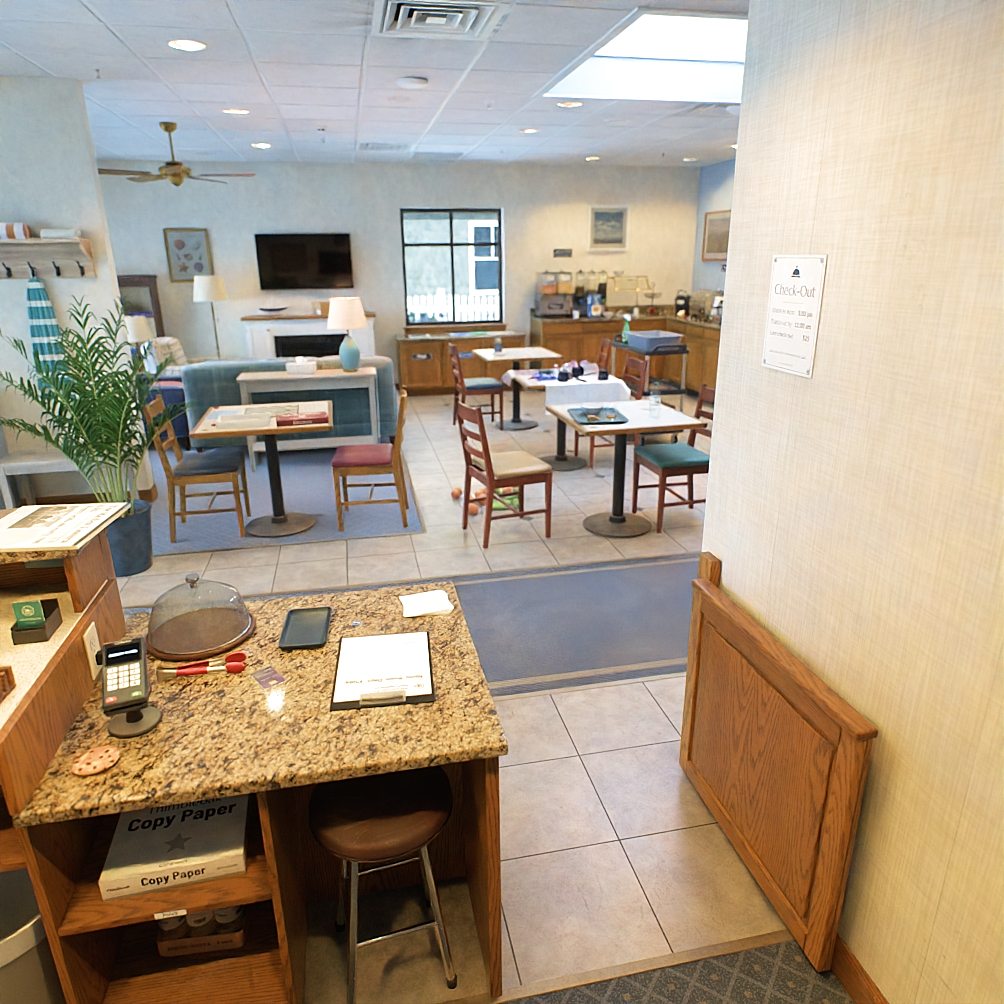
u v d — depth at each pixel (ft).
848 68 4.933
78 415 11.999
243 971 5.495
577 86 16.399
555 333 29.715
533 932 6.214
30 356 15.763
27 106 14.341
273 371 19.871
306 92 15.853
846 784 5.138
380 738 4.827
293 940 5.375
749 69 6.089
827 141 5.200
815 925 5.653
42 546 5.175
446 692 5.325
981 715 4.264
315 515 16.271
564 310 30.412
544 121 19.668
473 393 23.231
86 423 12.156
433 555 14.030
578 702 9.387
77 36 11.661
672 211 31.101
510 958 5.988
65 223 15.107
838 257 5.181
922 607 4.653
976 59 3.957
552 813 7.532
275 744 4.780
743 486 6.709
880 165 4.713
